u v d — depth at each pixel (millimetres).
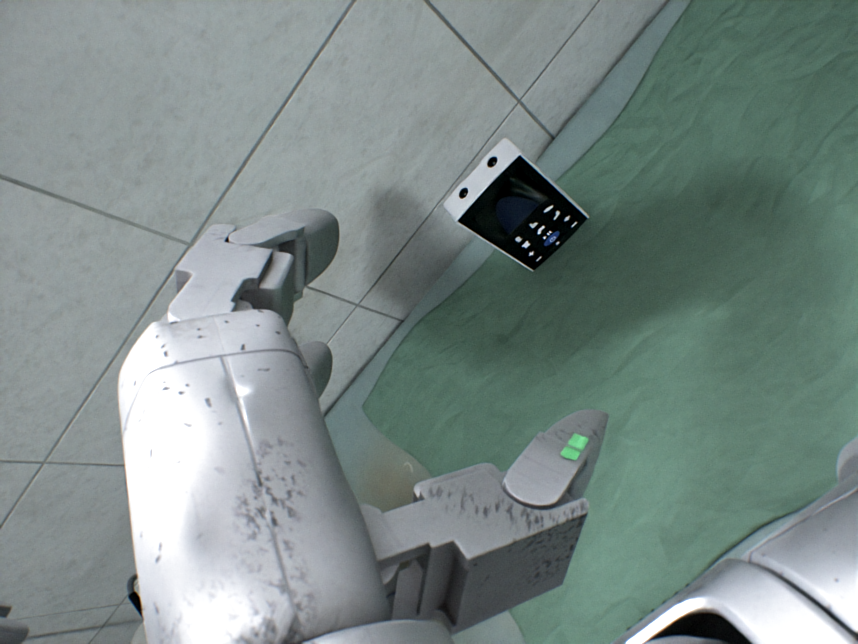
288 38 403
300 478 108
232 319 134
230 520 100
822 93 404
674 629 119
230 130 424
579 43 543
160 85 380
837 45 405
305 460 111
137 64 366
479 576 129
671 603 104
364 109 470
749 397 391
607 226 475
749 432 386
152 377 116
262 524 101
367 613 100
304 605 95
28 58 335
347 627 97
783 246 398
